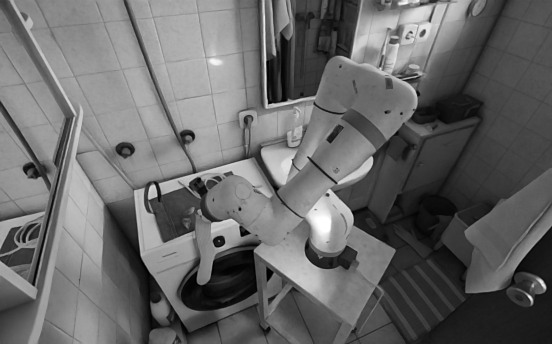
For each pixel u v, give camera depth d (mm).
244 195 686
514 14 1440
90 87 995
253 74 1195
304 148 914
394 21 1286
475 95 1731
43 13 825
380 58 1288
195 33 1010
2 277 377
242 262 1263
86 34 894
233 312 1683
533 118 1481
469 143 1849
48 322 691
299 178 708
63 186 607
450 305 1731
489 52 1595
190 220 1138
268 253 1047
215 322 1677
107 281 1114
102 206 1293
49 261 476
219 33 1040
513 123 1575
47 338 672
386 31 1306
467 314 962
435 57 1526
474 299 913
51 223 534
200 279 1202
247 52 1124
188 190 1275
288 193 705
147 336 1417
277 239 727
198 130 1270
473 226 836
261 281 1184
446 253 2007
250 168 1390
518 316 813
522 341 837
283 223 707
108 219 1324
